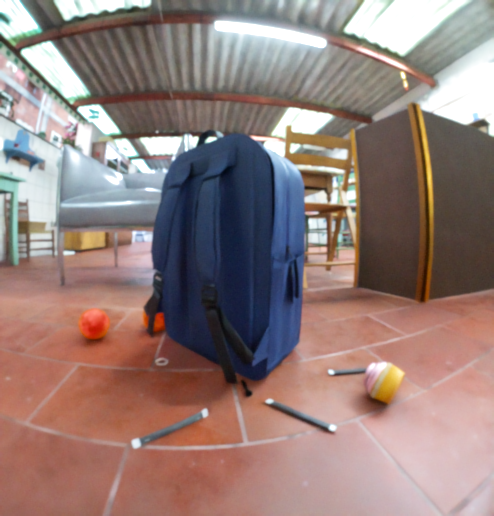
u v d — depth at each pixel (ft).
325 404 0.886
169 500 0.422
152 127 13.947
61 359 1.130
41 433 0.551
